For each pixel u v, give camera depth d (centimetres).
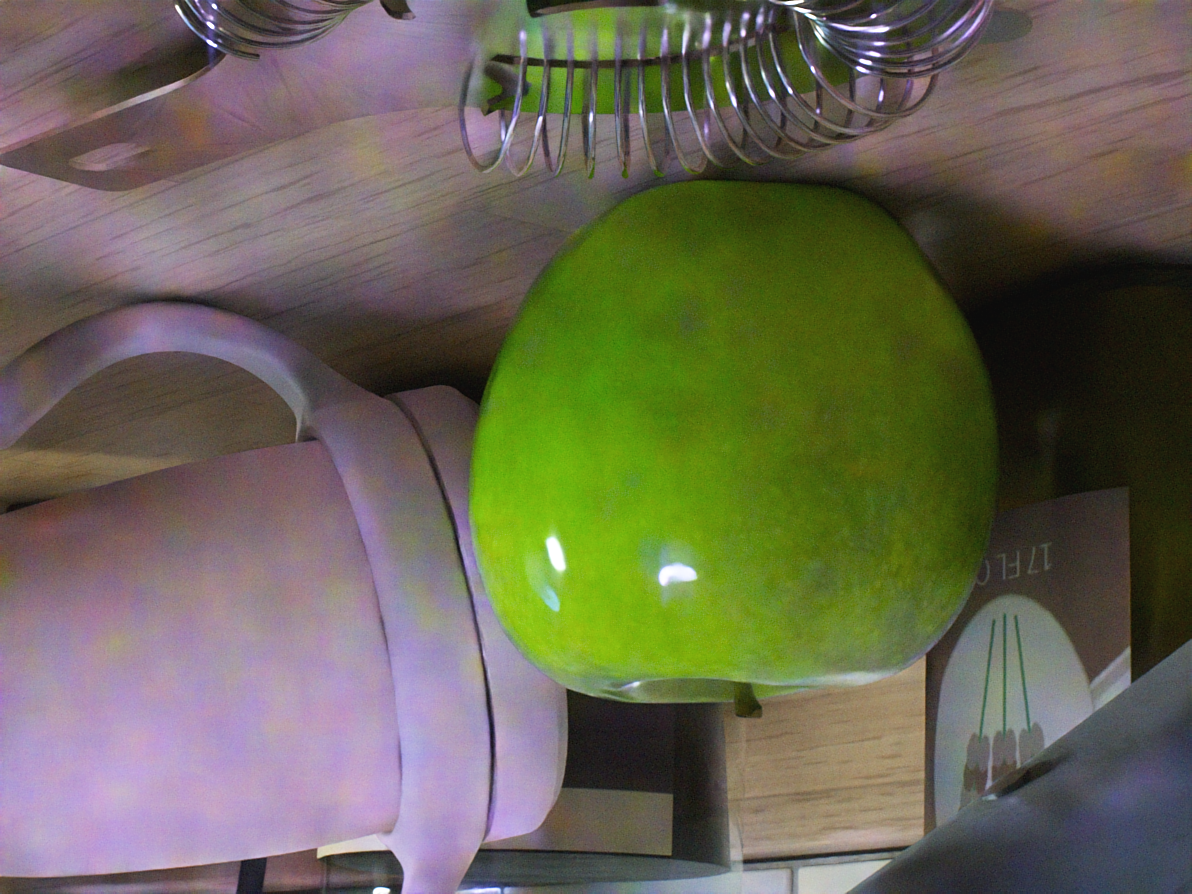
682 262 44.0
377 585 48.5
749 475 42.5
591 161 37.7
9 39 40.8
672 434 42.8
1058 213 46.6
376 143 44.5
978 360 44.9
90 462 67.2
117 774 48.0
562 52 37.0
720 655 43.1
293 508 49.4
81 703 47.8
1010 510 49.2
